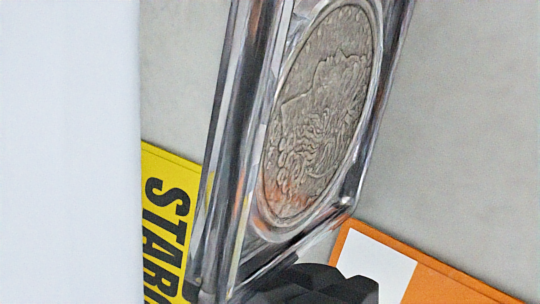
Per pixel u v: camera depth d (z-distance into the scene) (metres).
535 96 0.086
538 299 0.092
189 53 0.124
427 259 0.101
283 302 0.071
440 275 0.099
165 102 0.131
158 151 0.134
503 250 0.094
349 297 0.075
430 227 0.101
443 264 0.099
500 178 0.092
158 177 0.135
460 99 0.093
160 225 0.137
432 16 0.093
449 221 0.099
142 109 0.136
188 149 0.130
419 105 0.097
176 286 0.138
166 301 0.141
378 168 0.104
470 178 0.095
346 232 0.109
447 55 0.093
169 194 0.134
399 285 0.104
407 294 0.104
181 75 0.127
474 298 0.097
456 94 0.093
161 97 0.132
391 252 0.104
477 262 0.097
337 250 0.111
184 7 0.122
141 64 0.133
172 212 0.134
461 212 0.097
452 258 0.100
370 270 0.107
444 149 0.096
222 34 0.118
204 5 0.119
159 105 0.132
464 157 0.095
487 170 0.093
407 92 0.098
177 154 0.132
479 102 0.091
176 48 0.126
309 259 0.117
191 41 0.123
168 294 0.140
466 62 0.091
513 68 0.087
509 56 0.087
